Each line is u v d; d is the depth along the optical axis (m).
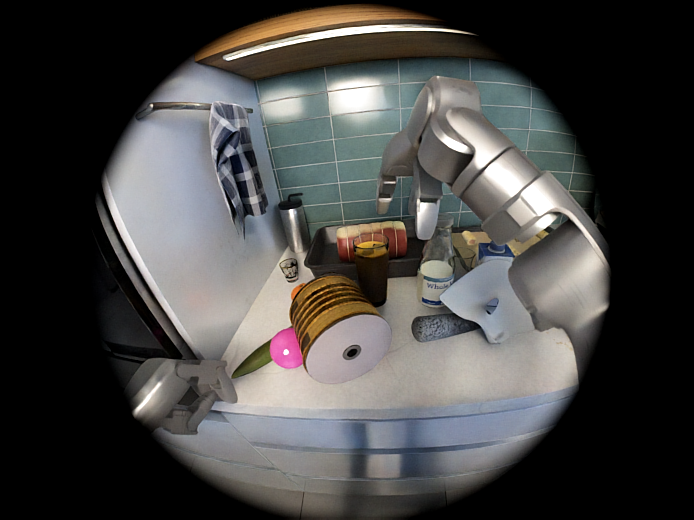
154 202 0.294
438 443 0.412
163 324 0.321
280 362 0.372
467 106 0.176
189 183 0.364
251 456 0.533
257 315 0.515
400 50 0.482
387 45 0.443
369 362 0.353
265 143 0.674
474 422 0.359
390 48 0.465
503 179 0.150
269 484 0.742
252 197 0.453
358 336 0.315
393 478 0.592
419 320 0.392
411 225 0.756
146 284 0.297
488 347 0.377
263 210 0.478
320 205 0.774
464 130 0.159
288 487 0.737
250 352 0.425
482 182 0.159
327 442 0.428
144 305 0.273
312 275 0.636
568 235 0.132
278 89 0.598
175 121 0.324
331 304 0.319
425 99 0.187
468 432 0.382
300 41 0.356
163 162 0.307
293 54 0.440
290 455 0.494
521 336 0.384
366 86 0.586
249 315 0.518
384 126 0.638
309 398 0.338
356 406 0.321
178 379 0.213
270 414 0.348
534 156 0.642
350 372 0.346
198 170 0.386
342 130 0.650
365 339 0.324
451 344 0.394
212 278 0.417
